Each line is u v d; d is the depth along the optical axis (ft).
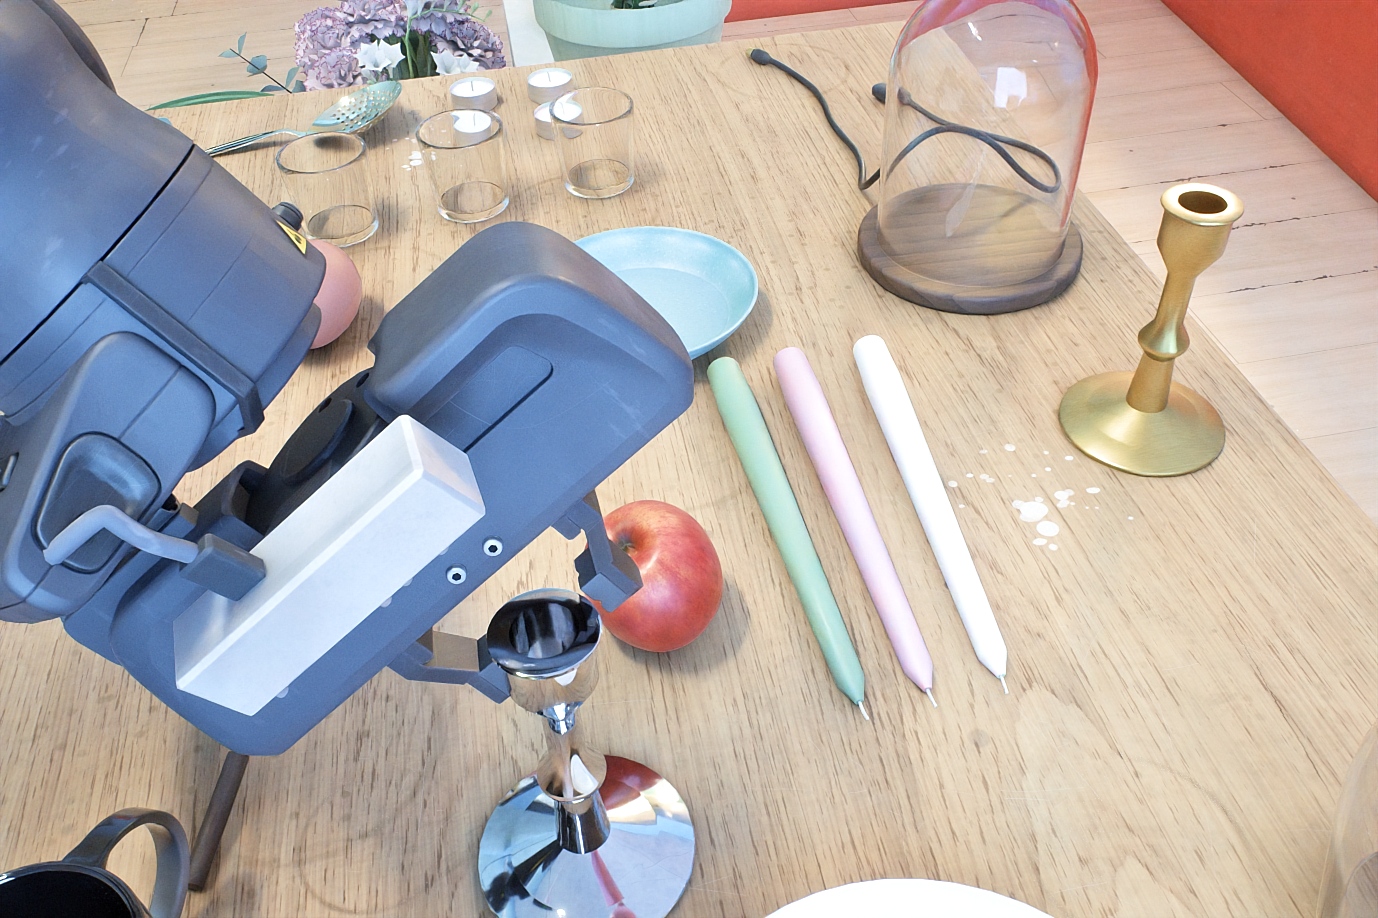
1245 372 6.275
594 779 1.414
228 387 0.967
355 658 1.238
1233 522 1.964
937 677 1.755
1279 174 7.785
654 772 1.639
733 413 2.134
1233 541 1.932
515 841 1.551
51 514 0.905
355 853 1.580
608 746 1.689
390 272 2.639
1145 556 1.916
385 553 0.974
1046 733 1.675
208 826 1.569
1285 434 2.119
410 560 0.989
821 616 1.801
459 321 1.048
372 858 1.573
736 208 2.783
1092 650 1.780
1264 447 2.096
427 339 1.062
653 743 1.689
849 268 2.575
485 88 3.230
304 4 10.738
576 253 1.156
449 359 1.057
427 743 1.705
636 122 3.133
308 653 1.016
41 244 0.901
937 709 1.712
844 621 1.841
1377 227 7.264
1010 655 1.779
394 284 2.602
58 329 0.920
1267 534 1.941
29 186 0.896
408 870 1.558
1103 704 1.707
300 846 1.591
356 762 1.686
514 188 2.897
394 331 1.142
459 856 1.570
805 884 1.521
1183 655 1.766
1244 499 2.003
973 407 2.210
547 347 1.104
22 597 0.894
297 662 1.018
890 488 2.058
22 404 0.968
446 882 1.543
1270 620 1.808
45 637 1.885
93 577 0.924
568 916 1.476
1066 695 1.721
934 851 1.547
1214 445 2.084
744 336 2.406
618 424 1.162
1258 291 6.816
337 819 1.619
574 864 1.500
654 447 2.164
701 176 2.903
